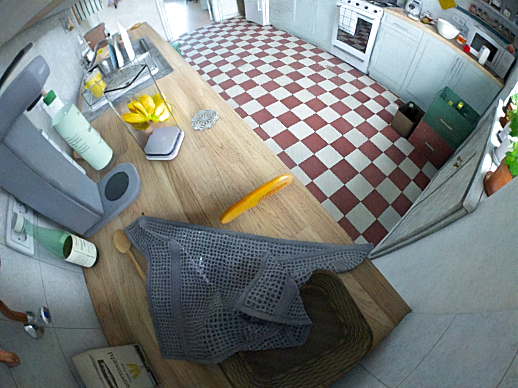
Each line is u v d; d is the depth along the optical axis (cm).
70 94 67.8
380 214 136.8
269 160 51.2
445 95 125.1
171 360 28.4
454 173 83.9
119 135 58.6
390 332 30.4
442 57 128.0
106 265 37.7
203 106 62.4
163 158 50.6
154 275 36.2
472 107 127.1
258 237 41.5
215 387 26.1
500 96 87.1
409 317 29.9
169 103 64.6
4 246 13.9
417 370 15.3
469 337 12.8
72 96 69.9
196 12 398.0
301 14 234.7
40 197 24.8
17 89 12.1
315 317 33.0
